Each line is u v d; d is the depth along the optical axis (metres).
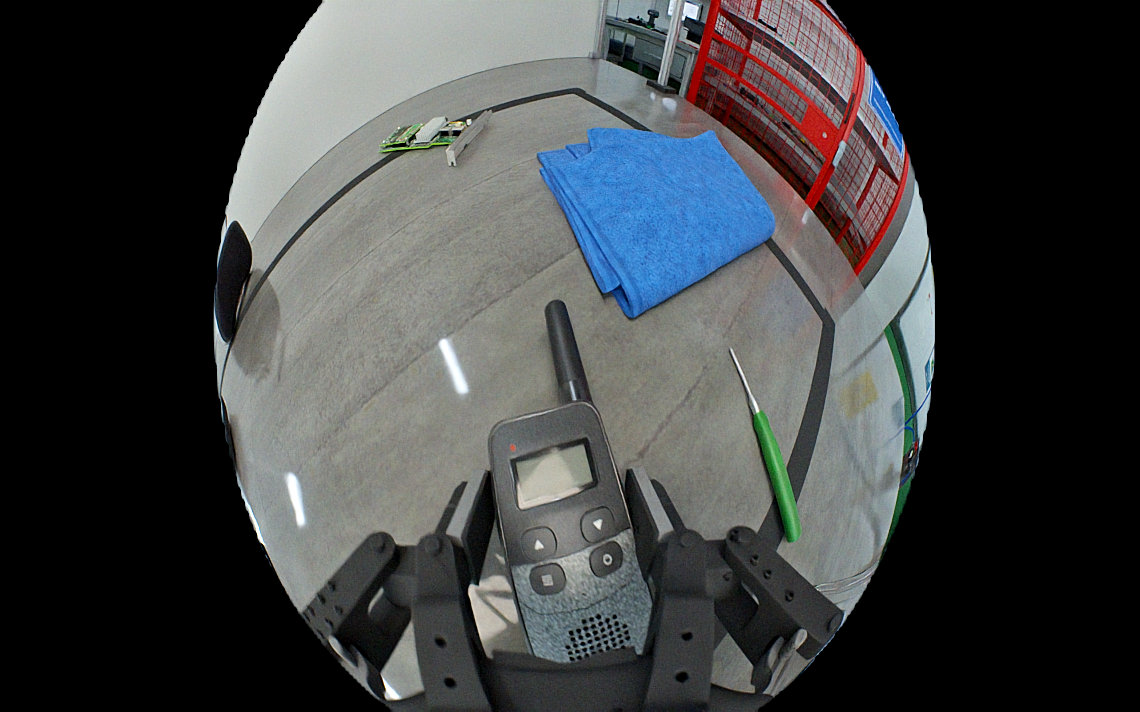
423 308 0.159
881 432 0.137
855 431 0.141
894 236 0.519
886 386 0.176
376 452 0.112
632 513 0.087
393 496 0.103
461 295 0.167
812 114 0.522
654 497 0.079
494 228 0.199
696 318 0.179
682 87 1.159
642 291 0.162
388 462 0.111
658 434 0.139
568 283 0.180
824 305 0.219
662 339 0.168
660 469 0.129
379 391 0.128
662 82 0.487
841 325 0.210
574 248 0.197
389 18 0.216
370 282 0.164
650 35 1.077
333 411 0.114
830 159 0.542
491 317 0.162
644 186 0.193
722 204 0.204
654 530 0.065
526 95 0.365
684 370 0.159
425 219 0.199
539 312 0.167
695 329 0.175
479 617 0.082
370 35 0.211
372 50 0.241
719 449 0.136
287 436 0.091
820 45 0.479
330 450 0.102
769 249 0.242
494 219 0.204
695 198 0.199
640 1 1.436
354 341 0.140
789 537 0.095
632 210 0.185
